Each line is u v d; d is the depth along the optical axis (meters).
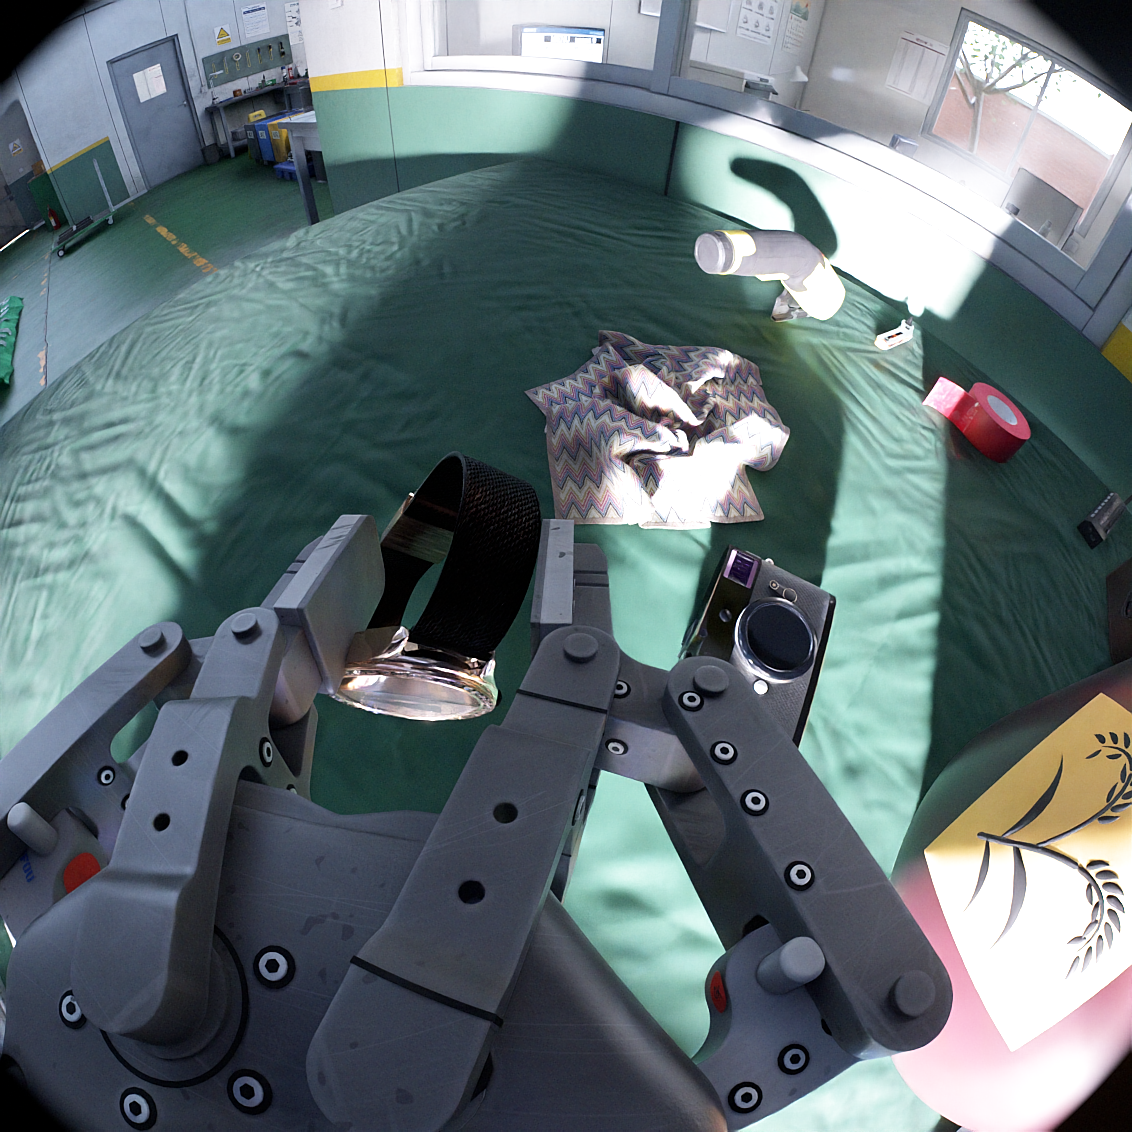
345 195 1.455
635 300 0.511
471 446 0.385
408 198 0.685
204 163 4.388
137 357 0.463
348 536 0.100
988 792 0.168
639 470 0.365
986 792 0.169
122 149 3.294
